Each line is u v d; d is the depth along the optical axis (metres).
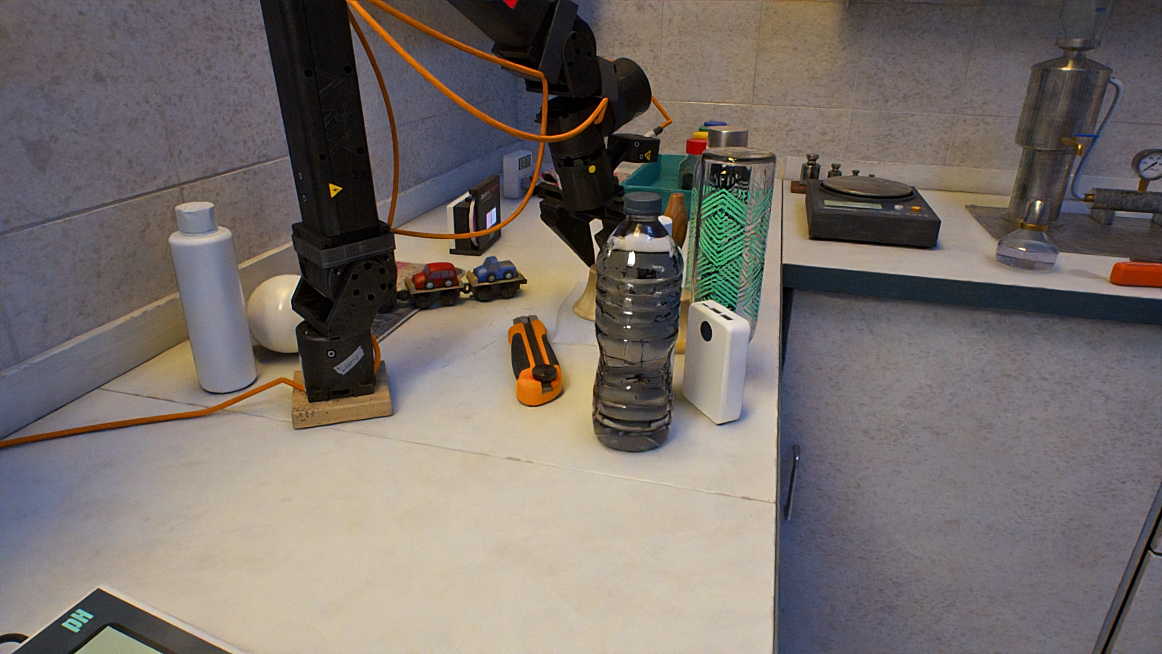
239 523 0.483
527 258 1.026
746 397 0.659
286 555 0.456
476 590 0.431
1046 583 1.139
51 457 0.550
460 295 0.885
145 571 0.440
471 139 1.439
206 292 0.605
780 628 1.307
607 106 0.698
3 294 0.572
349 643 0.393
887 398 1.090
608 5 1.541
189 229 0.592
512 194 1.351
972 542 1.144
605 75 0.677
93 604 0.334
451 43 0.553
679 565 0.454
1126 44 1.334
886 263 1.036
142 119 0.681
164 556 0.452
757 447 0.582
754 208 0.614
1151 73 1.341
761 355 0.742
